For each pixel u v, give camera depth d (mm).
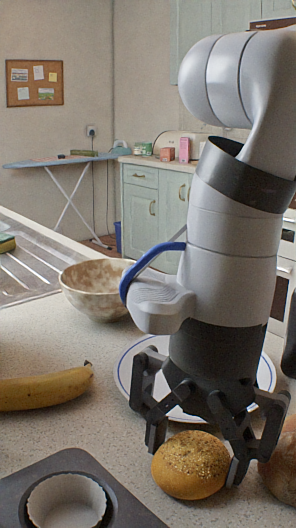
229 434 315
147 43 3328
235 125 277
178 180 2588
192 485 322
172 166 2551
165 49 3182
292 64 222
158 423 365
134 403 367
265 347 572
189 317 293
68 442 399
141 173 2869
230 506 322
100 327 630
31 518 276
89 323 641
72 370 461
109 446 395
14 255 952
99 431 416
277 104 230
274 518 306
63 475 319
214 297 279
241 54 238
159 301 262
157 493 339
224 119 274
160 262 2913
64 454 349
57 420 430
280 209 268
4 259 926
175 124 3305
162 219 2794
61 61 3410
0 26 2981
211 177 267
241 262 271
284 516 307
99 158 3483
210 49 256
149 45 3315
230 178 258
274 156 248
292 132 245
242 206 262
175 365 337
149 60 3361
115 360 509
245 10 2173
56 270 862
